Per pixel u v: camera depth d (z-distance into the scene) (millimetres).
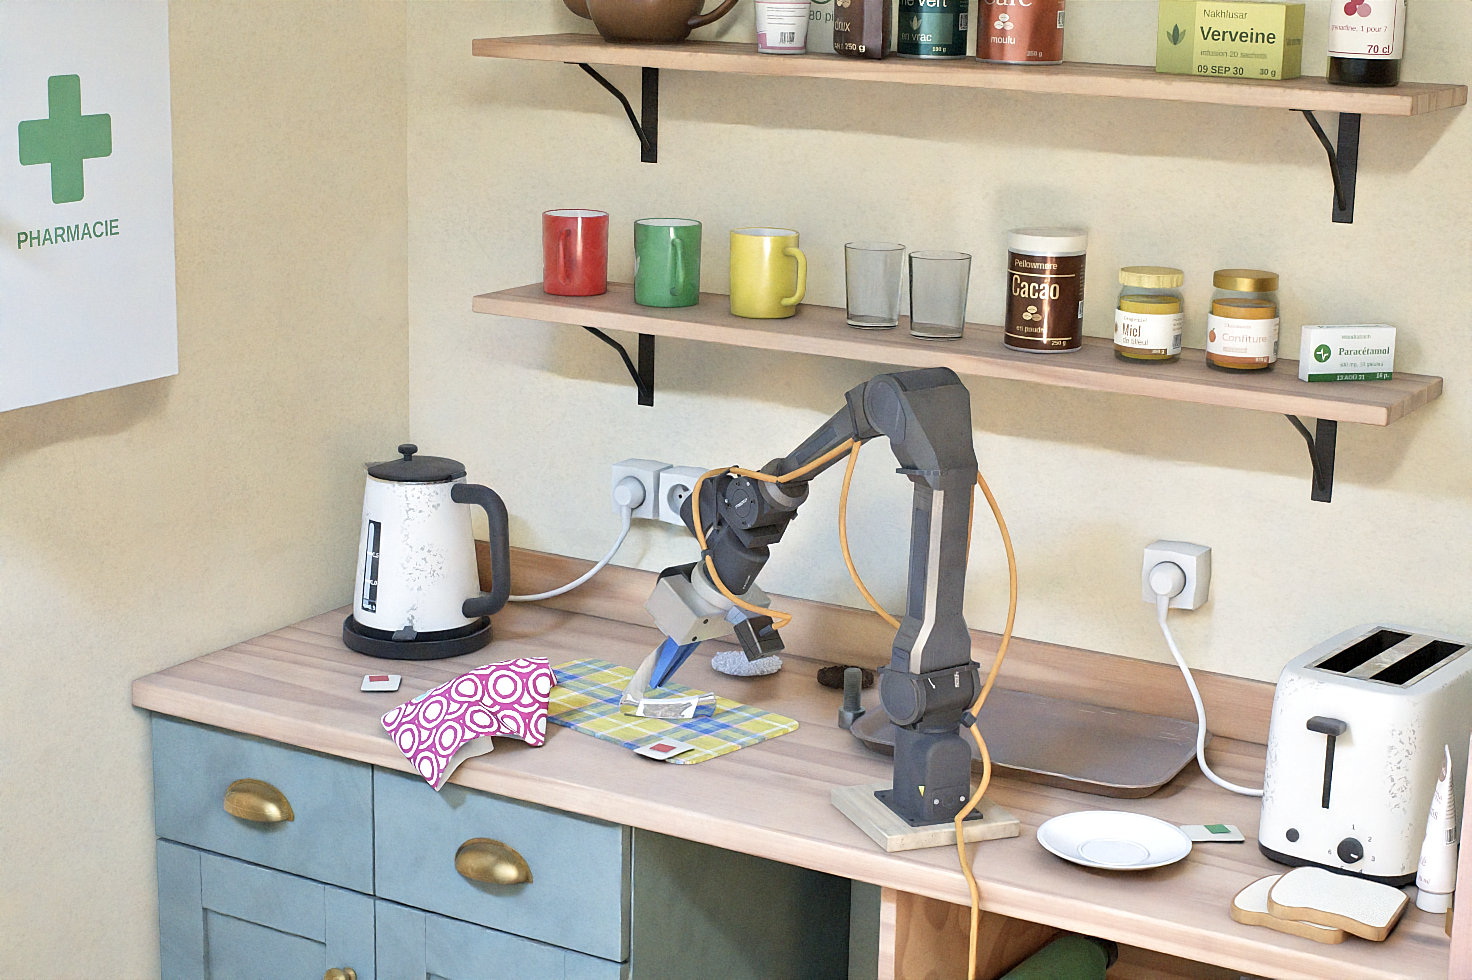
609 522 3181
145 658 2939
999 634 2921
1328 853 2380
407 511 2988
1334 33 2466
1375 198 2605
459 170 3196
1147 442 2787
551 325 3169
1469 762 1938
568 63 2879
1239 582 2763
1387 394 2501
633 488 3076
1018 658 2903
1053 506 2861
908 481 2951
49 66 2497
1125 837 2466
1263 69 2541
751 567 2686
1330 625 2719
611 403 3145
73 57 2523
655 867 2674
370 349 3224
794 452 2580
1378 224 2609
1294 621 2739
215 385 2979
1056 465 2849
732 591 2701
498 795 2682
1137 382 2565
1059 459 2846
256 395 3045
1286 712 2390
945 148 2845
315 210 3093
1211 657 2797
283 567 3133
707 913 2787
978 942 2670
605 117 3069
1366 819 2353
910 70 2628
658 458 3125
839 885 3066
